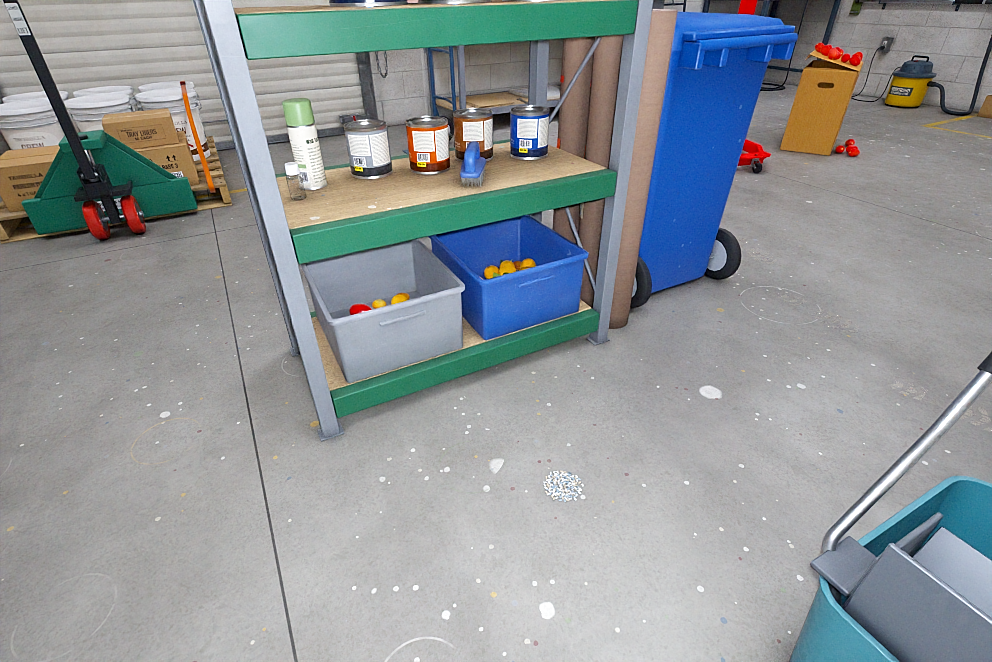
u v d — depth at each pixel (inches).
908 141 143.27
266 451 50.84
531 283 56.31
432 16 37.38
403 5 41.66
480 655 34.99
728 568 39.88
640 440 51.21
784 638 35.56
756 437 51.28
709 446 50.39
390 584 39.27
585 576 39.53
